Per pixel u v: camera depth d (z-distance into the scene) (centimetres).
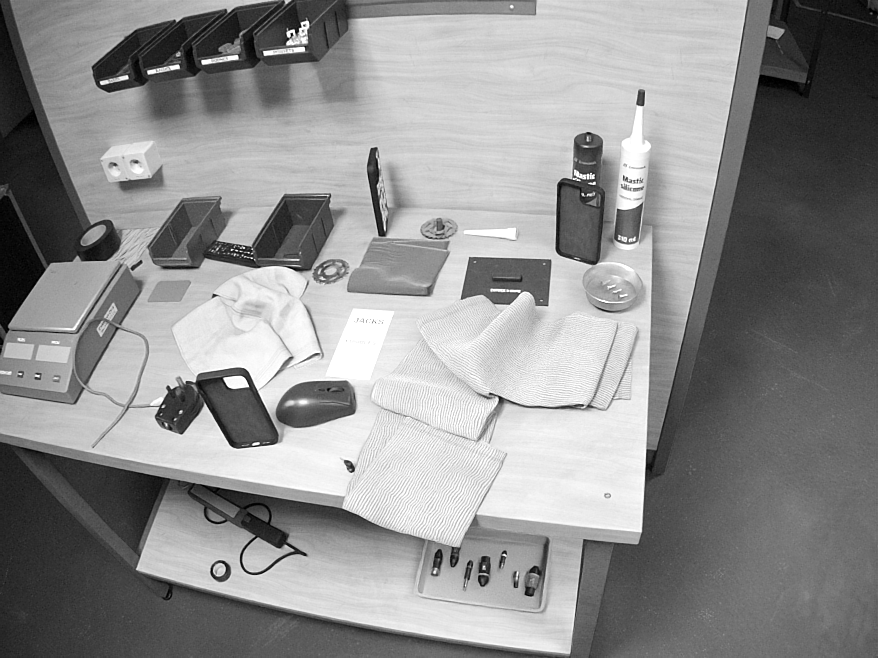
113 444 95.4
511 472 94.3
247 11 95.3
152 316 112.8
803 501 194.8
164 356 106.7
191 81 108.4
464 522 89.1
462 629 149.0
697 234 130.1
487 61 104.8
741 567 182.3
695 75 102.4
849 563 182.3
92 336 102.8
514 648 147.6
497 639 147.8
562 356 103.2
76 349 98.6
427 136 118.5
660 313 148.9
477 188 127.5
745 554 184.7
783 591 177.7
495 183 126.1
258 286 107.8
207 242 122.1
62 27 93.6
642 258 121.4
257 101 112.9
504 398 101.9
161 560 155.0
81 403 100.3
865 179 304.1
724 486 197.9
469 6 96.1
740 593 177.6
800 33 432.5
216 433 97.2
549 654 149.2
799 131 328.9
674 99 106.8
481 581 153.6
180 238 125.0
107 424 97.7
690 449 205.6
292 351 106.4
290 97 112.2
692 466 202.0
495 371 100.7
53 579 170.3
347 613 150.2
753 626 171.8
